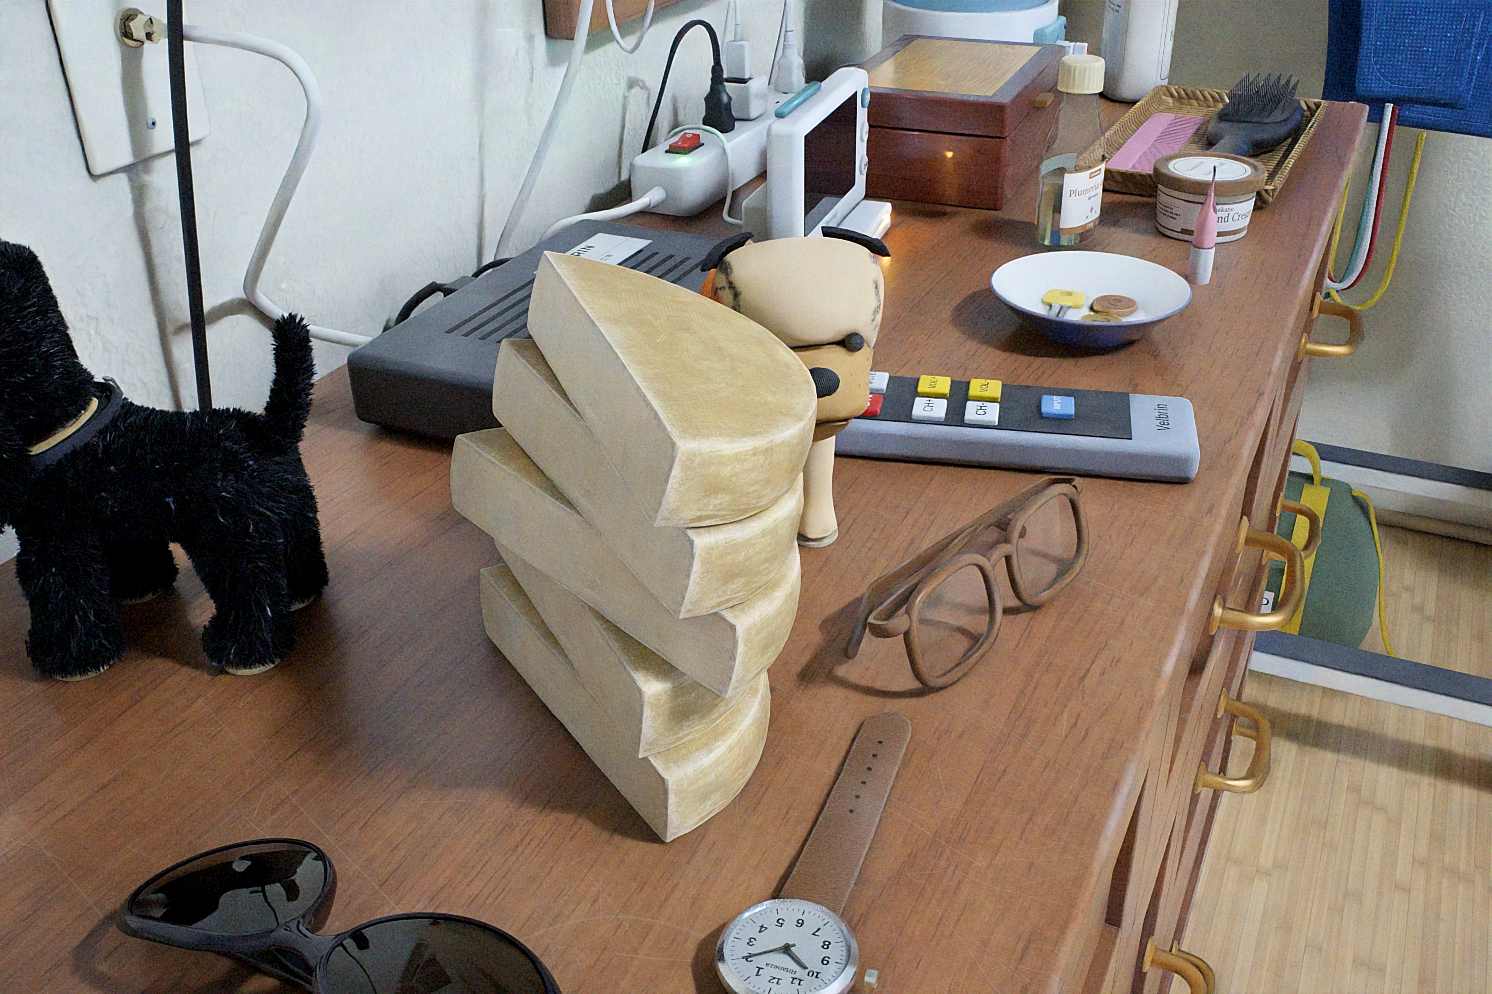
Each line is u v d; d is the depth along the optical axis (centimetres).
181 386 68.3
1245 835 163.1
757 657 41.1
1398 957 146.9
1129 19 116.5
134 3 60.6
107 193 62.1
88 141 60.1
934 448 63.6
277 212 60.8
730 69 102.1
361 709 49.4
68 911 41.3
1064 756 46.5
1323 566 179.6
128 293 64.2
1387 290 208.0
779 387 42.1
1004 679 50.2
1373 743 176.8
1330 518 180.7
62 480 48.0
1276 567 181.7
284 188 59.7
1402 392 213.9
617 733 44.3
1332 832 163.2
